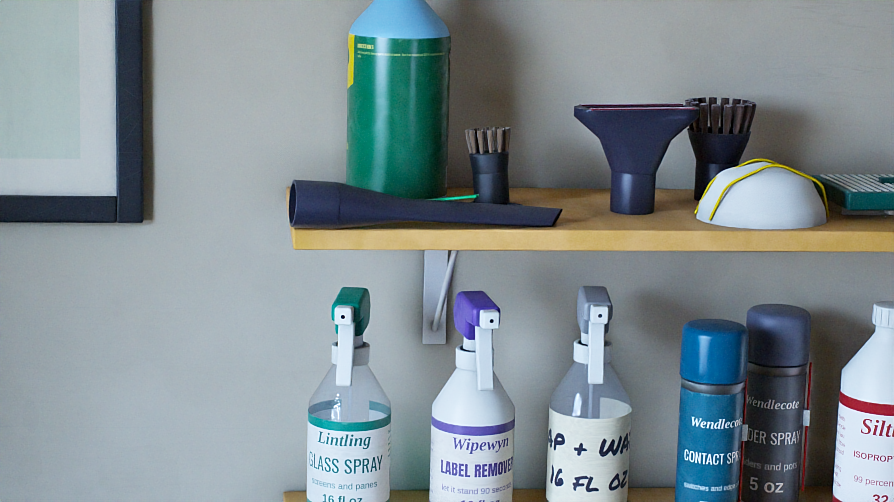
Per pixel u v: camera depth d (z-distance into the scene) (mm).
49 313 1812
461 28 1799
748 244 1649
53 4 1747
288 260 1826
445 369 1864
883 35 1844
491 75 1811
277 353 1843
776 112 1848
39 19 1749
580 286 1861
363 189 1606
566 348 1872
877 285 1893
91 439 1840
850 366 1782
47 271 1803
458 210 1622
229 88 1788
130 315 1820
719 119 1843
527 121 1824
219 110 1791
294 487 1871
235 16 1775
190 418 1846
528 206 1649
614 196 1712
